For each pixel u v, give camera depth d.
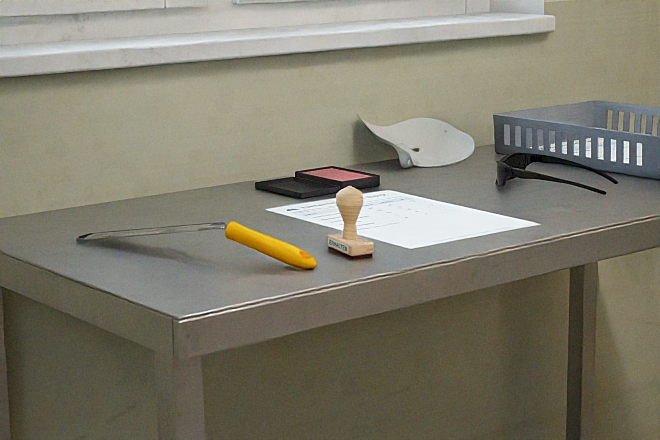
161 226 1.756
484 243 1.642
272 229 1.731
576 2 2.495
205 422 2.118
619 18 2.575
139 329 1.411
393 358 2.346
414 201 1.892
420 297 1.551
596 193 1.934
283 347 2.192
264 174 2.116
